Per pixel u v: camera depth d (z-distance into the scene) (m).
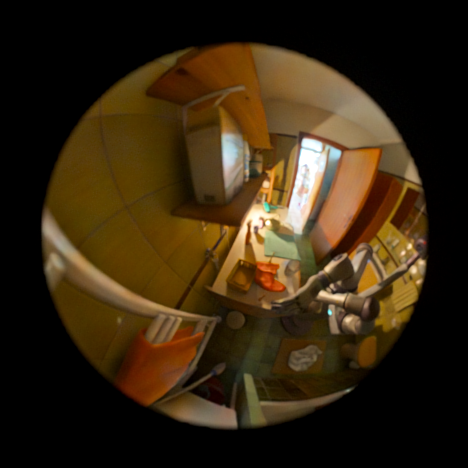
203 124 0.114
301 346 0.578
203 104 0.124
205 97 0.093
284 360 0.493
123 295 0.075
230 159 0.190
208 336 0.478
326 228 1.371
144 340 0.078
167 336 0.147
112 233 0.102
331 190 1.237
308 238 2.072
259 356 0.593
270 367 0.460
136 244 0.160
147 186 0.156
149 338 0.091
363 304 0.113
